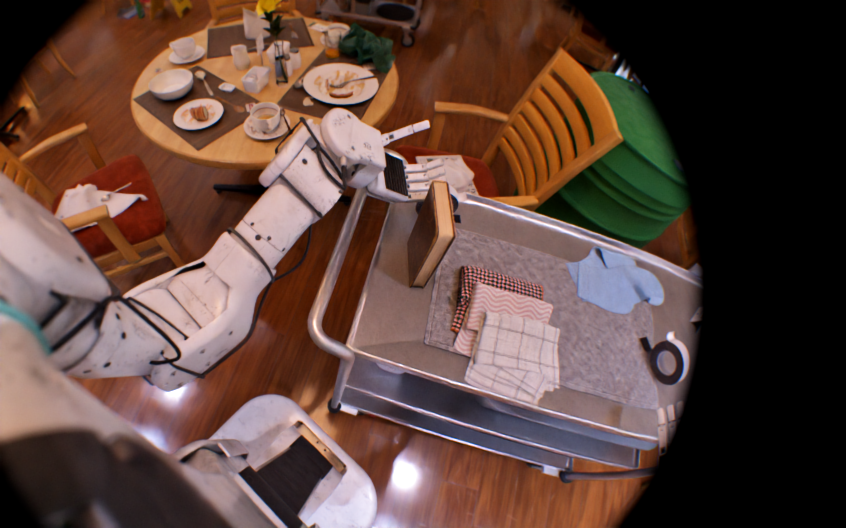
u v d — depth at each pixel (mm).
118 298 254
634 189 902
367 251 1686
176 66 1218
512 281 624
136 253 1194
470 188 1244
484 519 1153
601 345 595
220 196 1835
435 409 856
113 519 80
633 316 624
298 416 969
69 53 2717
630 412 539
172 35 2743
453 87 2382
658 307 639
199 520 112
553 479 1211
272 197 419
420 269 582
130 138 2066
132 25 2905
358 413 1280
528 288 621
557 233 721
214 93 1124
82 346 266
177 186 1867
